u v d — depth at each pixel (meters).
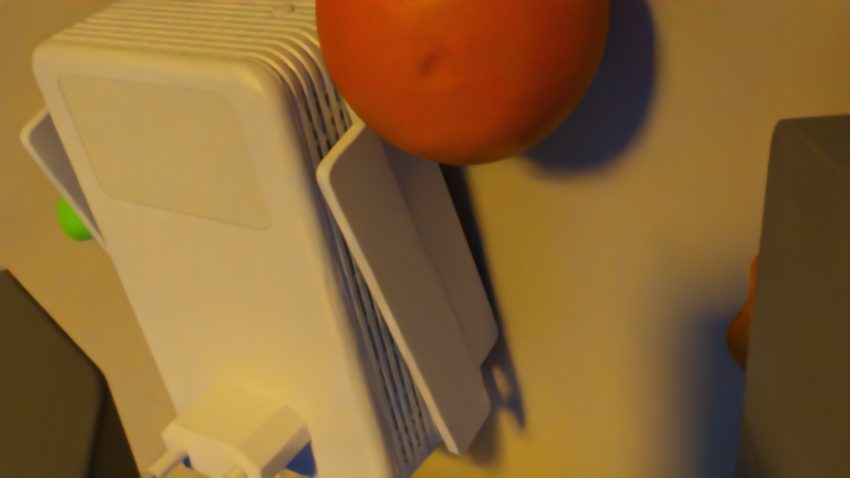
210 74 0.202
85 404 0.059
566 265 0.244
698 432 0.252
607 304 0.244
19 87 0.329
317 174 0.201
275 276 0.226
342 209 0.205
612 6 0.197
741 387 0.236
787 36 0.182
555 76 0.168
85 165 0.244
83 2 0.286
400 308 0.226
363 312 0.231
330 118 0.210
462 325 0.255
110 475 0.056
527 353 0.270
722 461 0.253
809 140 0.082
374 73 0.168
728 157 0.203
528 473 0.300
